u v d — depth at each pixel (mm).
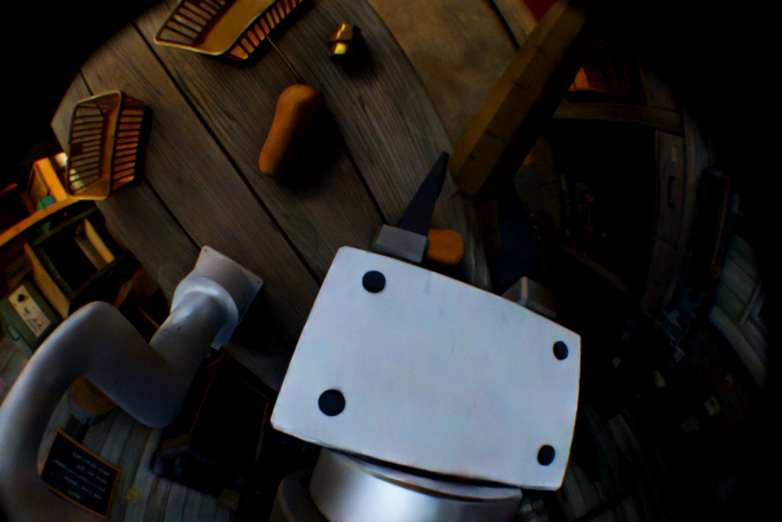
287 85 174
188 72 114
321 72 166
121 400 153
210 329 290
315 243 349
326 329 57
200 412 1105
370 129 233
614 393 1155
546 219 1035
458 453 50
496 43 363
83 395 541
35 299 365
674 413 687
